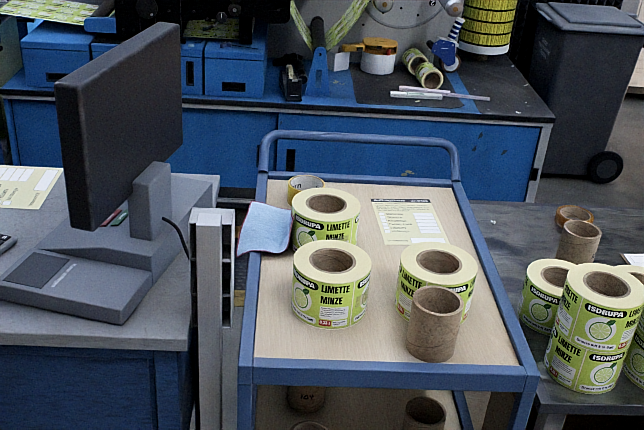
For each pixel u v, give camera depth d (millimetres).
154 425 1467
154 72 1395
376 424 1658
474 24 3701
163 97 1456
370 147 3287
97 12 3128
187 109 3199
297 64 3493
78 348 1344
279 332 1324
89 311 1319
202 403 1396
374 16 3596
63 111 1165
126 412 1448
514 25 4243
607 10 3971
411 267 1350
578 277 1371
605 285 1400
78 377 1399
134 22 3047
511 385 1262
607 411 1384
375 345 1311
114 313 1306
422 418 1623
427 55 3701
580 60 3803
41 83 3109
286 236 1606
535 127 3261
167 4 3014
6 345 1336
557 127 4010
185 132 3252
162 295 1412
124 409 1443
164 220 1465
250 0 3017
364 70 3583
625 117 5135
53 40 3047
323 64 3177
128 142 1338
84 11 3297
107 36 3126
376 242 1616
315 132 1890
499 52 3765
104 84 1212
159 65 1411
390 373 1240
